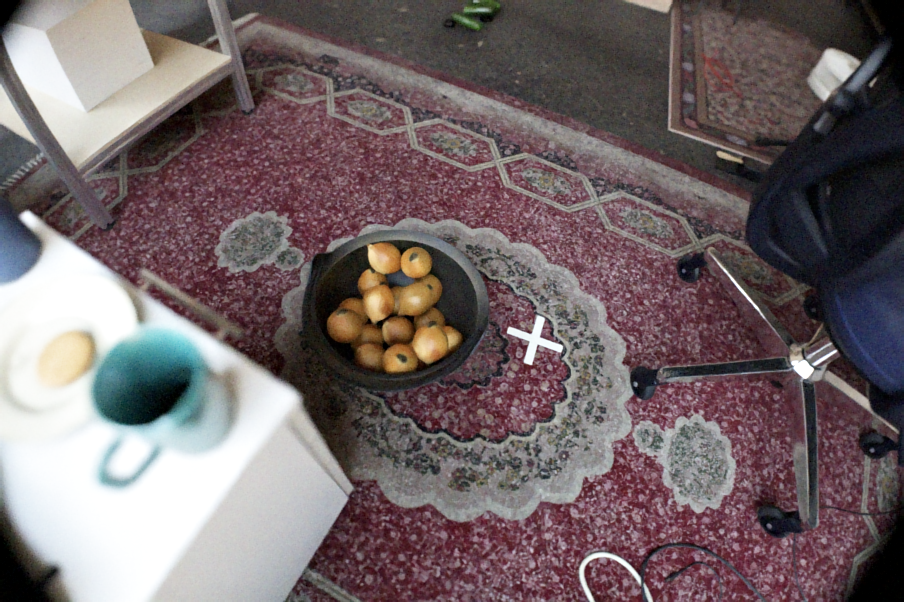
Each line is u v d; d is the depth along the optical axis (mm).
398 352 894
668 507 903
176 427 274
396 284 1146
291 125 1482
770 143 1628
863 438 971
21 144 1374
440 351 900
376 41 1832
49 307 389
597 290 1200
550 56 1870
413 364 902
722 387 1067
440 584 801
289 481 468
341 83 1636
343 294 1088
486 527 863
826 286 570
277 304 1103
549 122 1596
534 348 1089
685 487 928
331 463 600
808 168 594
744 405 1043
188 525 314
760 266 1298
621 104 1712
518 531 862
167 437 277
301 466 483
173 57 1296
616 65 1882
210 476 336
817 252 593
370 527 847
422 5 2052
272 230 1229
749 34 2253
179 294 508
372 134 1485
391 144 1463
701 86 1853
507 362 1064
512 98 1661
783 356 965
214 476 336
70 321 390
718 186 1485
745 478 944
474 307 1021
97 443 339
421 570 812
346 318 935
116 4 1058
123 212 1228
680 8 2327
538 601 794
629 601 799
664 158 1540
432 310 1038
